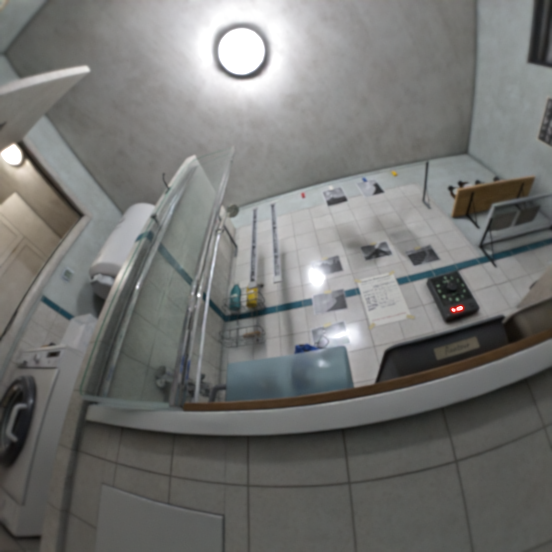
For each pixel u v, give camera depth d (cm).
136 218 171.6
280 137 167.7
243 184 199.5
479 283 97.1
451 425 24.2
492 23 72.7
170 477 31.0
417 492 20.7
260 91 139.9
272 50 117.9
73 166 156.7
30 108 75.4
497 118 113.9
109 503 28.9
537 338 24.4
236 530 23.6
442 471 21.1
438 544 15.3
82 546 23.0
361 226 149.8
